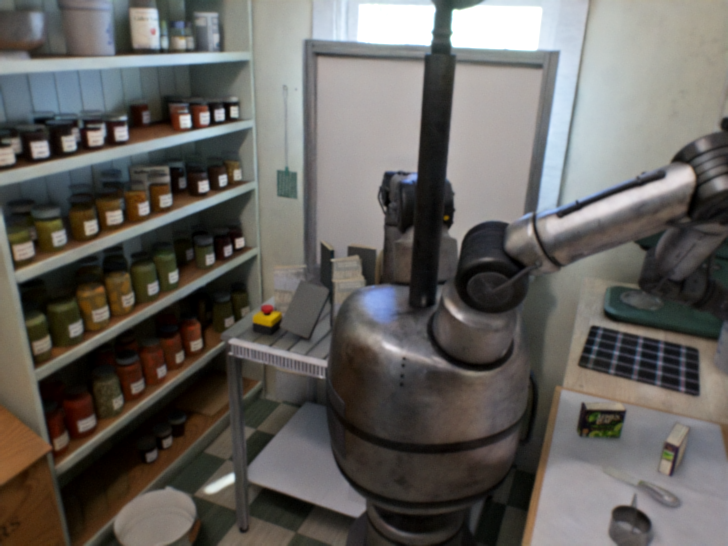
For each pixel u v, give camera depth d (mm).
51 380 1953
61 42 1910
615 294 1957
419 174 1029
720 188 735
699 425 1330
